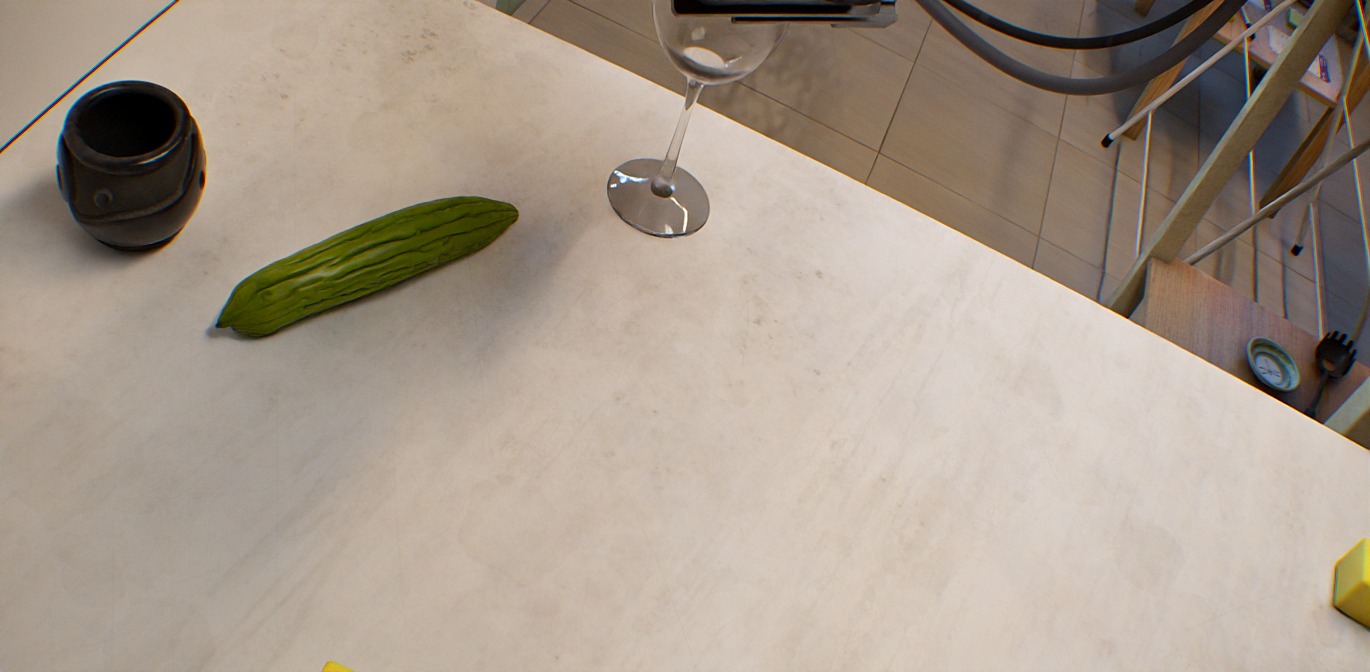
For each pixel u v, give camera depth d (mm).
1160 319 1635
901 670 605
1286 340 1700
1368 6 1245
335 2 808
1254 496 761
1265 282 2246
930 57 2378
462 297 676
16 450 537
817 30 2316
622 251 734
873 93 2234
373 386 622
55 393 562
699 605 596
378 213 697
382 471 592
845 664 598
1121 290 1790
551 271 707
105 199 580
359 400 614
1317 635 700
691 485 640
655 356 689
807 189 821
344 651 528
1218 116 2609
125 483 545
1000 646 630
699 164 805
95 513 531
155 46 733
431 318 660
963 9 432
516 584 575
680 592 598
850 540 647
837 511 657
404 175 723
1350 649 701
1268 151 2585
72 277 607
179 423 574
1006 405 746
